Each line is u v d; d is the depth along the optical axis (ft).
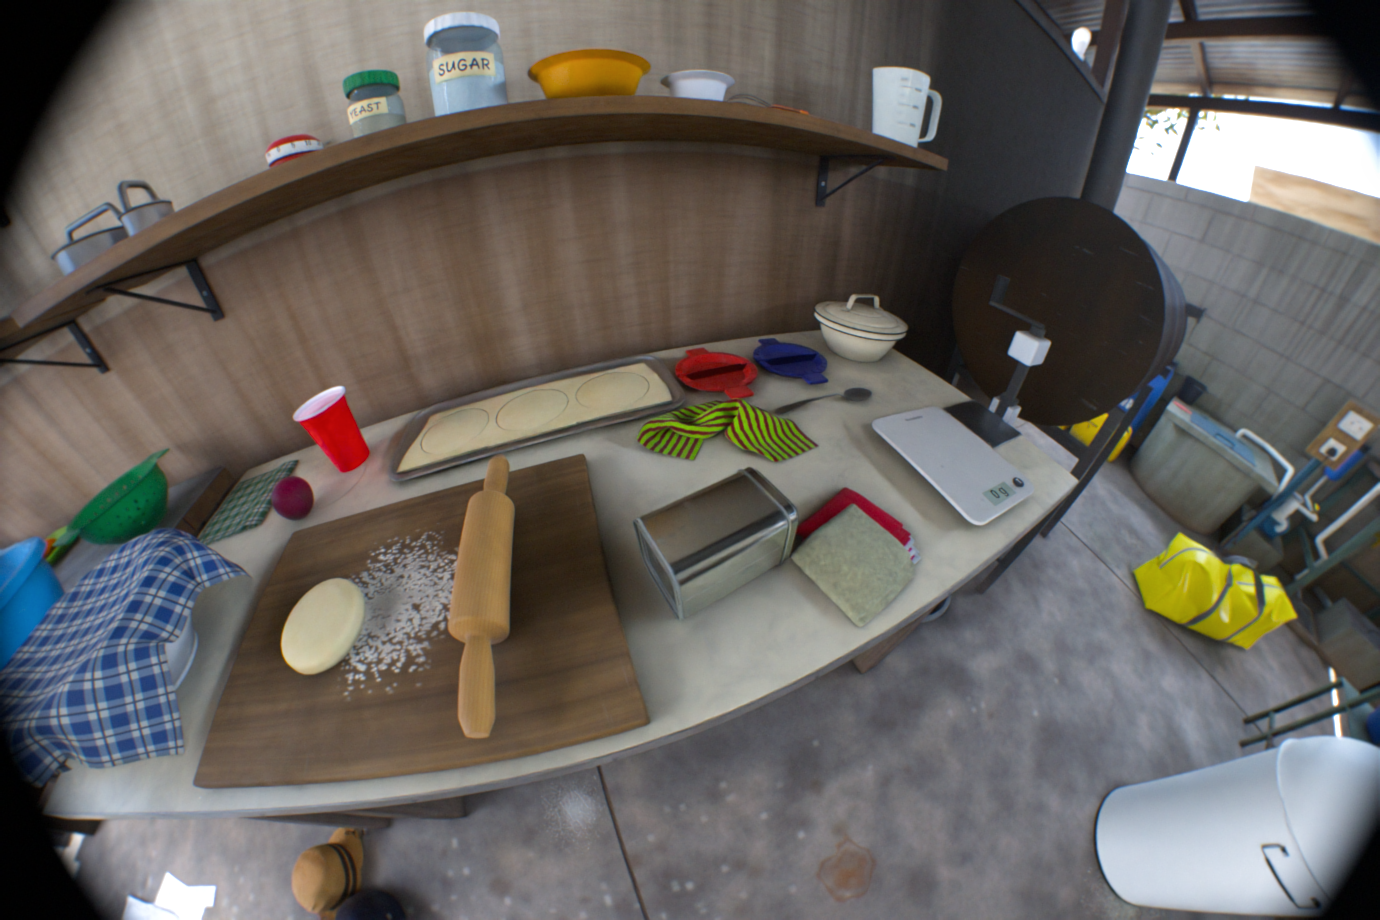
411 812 1.488
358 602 0.797
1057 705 2.544
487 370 1.993
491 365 1.986
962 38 1.431
